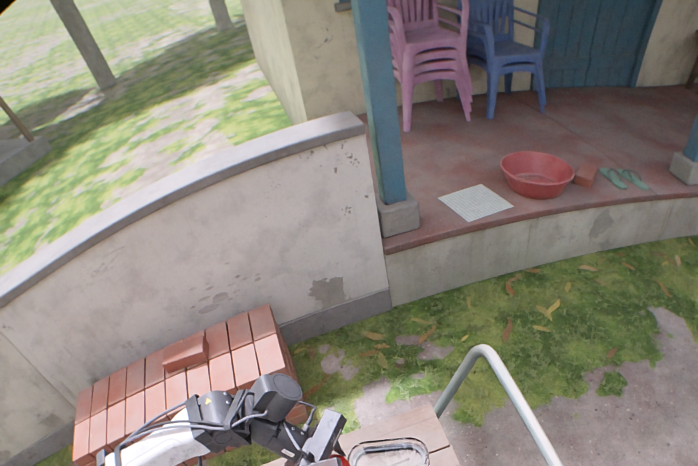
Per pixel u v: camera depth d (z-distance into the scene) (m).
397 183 1.835
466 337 2.252
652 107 2.841
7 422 1.851
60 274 1.408
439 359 2.210
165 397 1.775
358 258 2.025
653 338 2.161
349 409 2.120
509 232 2.178
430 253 2.152
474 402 2.080
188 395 1.776
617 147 2.428
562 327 2.237
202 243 1.644
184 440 0.624
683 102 2.914
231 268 1.812
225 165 1.386
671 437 1.902
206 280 1.810
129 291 1.669
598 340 2.182
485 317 2.298
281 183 1.553
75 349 1.762
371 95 1.410
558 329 2.233
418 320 2.333
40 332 1.571
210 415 0.629
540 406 2.038
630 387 2.040
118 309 1.715
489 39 2.129
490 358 0.980
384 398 2.137
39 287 1.394
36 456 2.167
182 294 1.815
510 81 2.817
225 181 1.447
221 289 1.885
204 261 1.723
